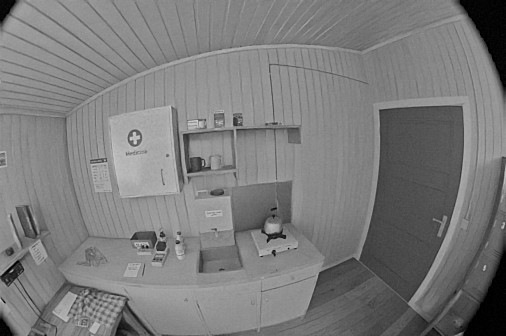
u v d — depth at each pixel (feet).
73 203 3.516
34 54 0.740
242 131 4.208
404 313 2.140
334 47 4.078
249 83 3.998
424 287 2.010
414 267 2.729
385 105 4.016
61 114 2.940
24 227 1.316
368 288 3.981
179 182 3.710
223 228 3.929
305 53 4.042
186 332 3.063
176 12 1.833
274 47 3.846
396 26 1.990
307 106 4.373
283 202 4.722
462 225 1.281
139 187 3.449
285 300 3.248
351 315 3.197
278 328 3.507
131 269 2.901
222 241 3.975
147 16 1.659
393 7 1.310
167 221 4.310
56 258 2.212
